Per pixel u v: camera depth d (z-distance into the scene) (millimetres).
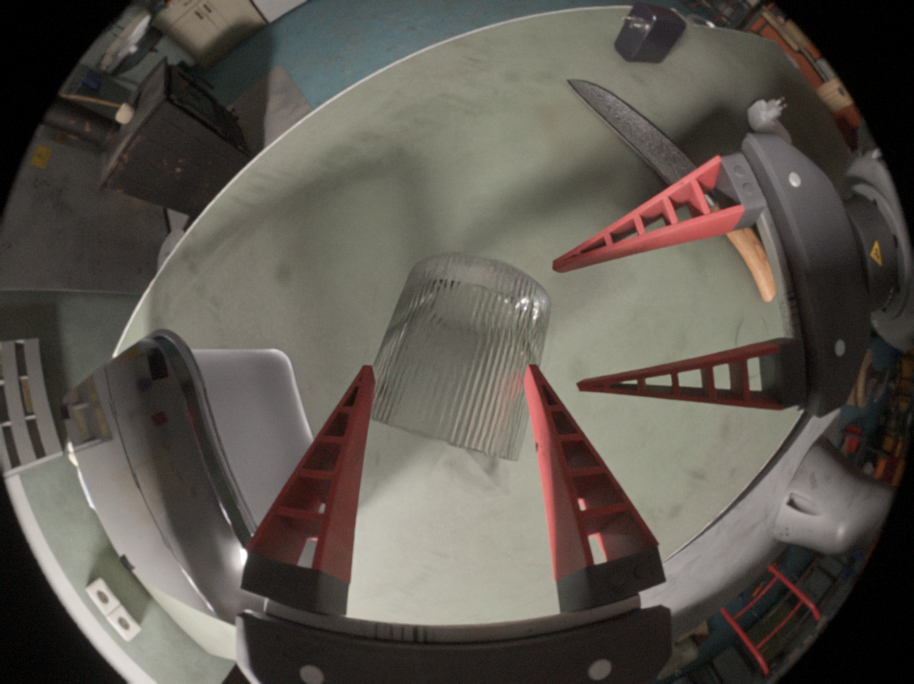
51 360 330
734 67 182
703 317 220
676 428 228
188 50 805
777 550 283
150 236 1016
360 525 248
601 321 226
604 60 206
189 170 822
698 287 219
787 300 67
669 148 202
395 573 250
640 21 137
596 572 58
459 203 226
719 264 216
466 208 226
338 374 239
